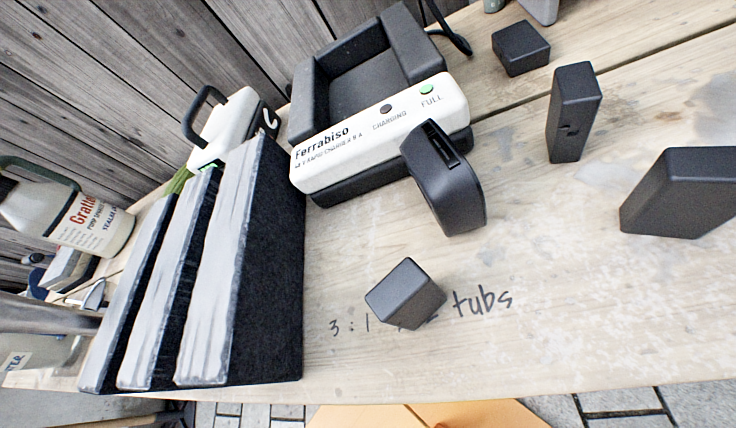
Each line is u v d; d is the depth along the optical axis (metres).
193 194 0.284
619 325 0.129
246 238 0.199
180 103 0.464
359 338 0.199
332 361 0.200
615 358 0.124
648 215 0.123
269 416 0.869
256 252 0.203
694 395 0.446
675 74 0.168
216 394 0.240
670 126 0.156
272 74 0.435
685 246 0.128
